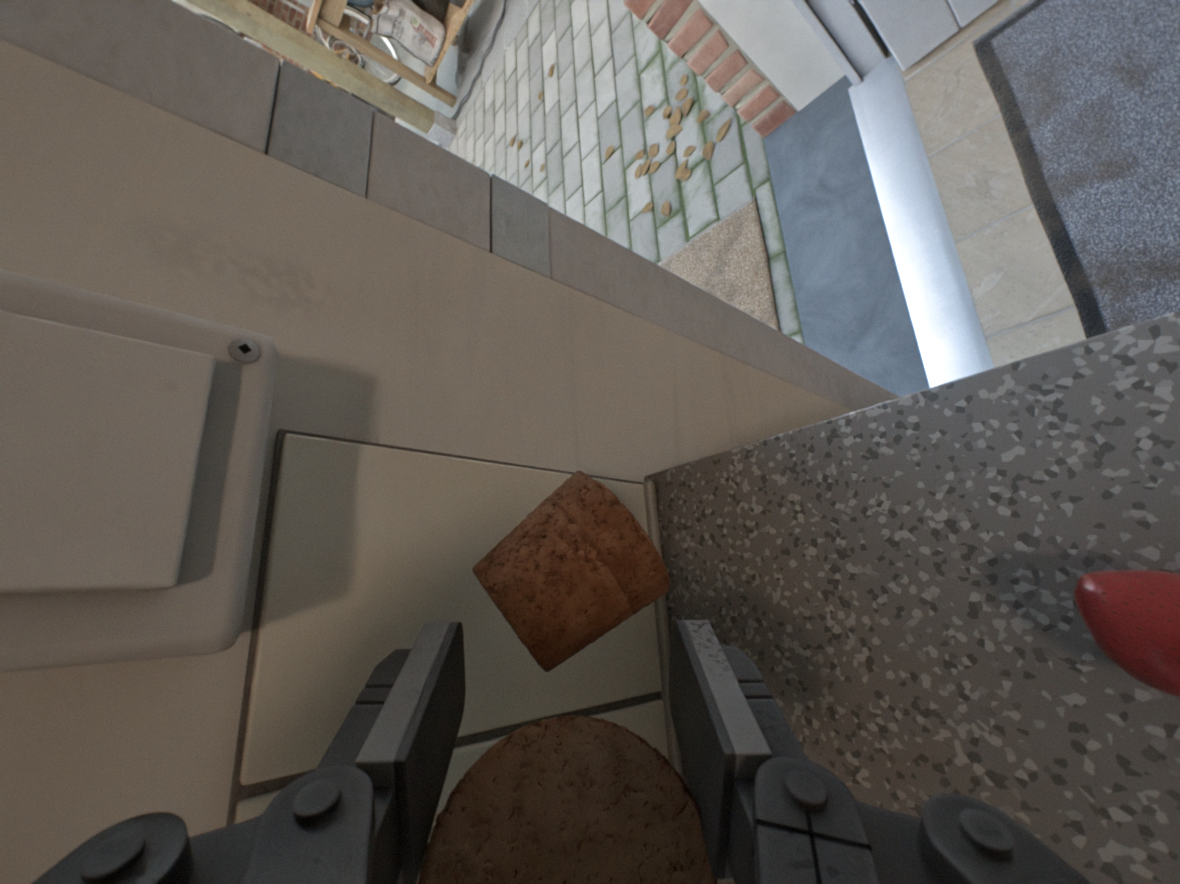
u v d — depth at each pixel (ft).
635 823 0.269
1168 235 2.461
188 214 0.496
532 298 0.766
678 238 5.070
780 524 0.621
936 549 0.494
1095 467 0.418
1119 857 0.378
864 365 3.492
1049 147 2.868
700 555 0.705
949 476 0.495
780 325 4.042
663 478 0.778
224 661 0.426
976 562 0.469
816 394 1.349
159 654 0.305
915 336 3.272
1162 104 2.544
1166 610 0.326
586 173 6.526
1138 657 0.335
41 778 0.348
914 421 0.525
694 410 0.964
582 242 0.879
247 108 0.561
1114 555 0.402
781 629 0.601
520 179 7.936
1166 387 0.394
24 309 0.303
